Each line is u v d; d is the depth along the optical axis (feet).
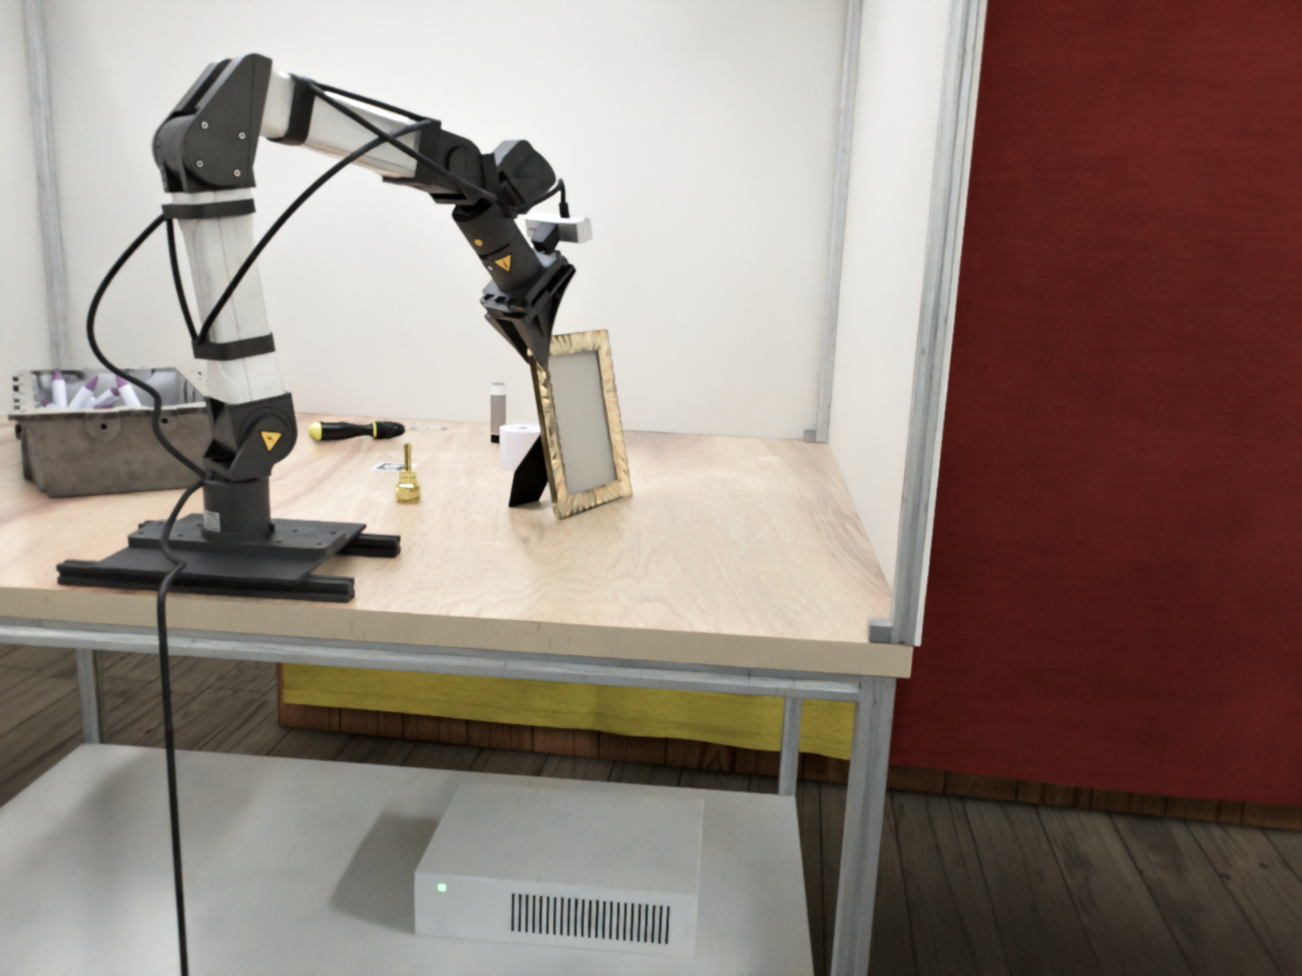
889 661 3.199
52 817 6.047
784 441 6.191
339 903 5.399
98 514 4.179
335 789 6.463
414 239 6.164
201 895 5.417
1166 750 7.659
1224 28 6.636
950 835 7.659
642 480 5.104
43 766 8.084
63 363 6.421
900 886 7.034
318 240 6.207
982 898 6.942
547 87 5.925
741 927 5.342
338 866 5.704
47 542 3.812
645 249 6.079
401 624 3.291
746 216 5.997
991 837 7.655
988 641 7.675
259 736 8.681
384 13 5.904
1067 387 7.230
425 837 6.003
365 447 5.573
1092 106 6.836
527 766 8.380
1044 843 7.606
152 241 6.282
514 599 3.434
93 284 6.365
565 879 5.101
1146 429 7.215
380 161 3.581
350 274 6.237
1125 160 6.882
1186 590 7.388
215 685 9.574
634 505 4.643
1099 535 7.412
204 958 4.964
